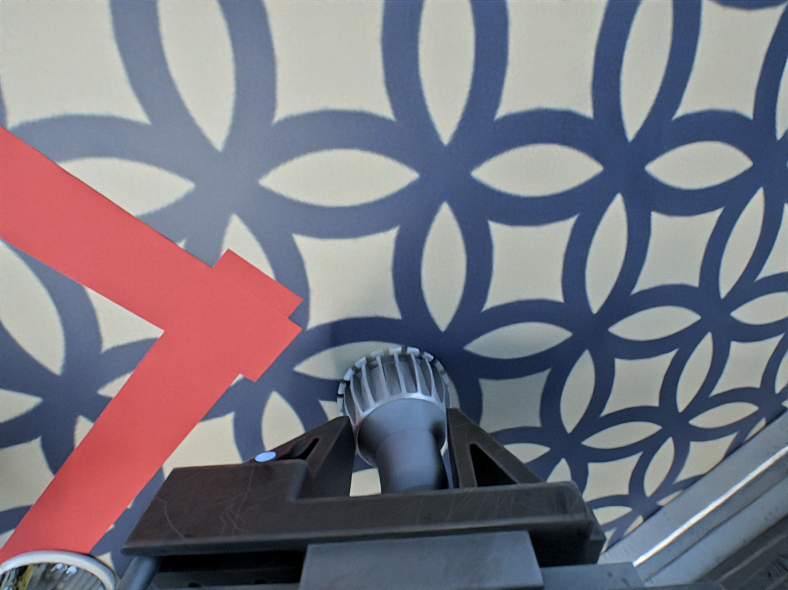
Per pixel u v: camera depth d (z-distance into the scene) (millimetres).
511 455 96
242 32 90
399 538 58
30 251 100
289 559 63
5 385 114
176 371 124
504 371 152
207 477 70
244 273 115
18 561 140
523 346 149
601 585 54
